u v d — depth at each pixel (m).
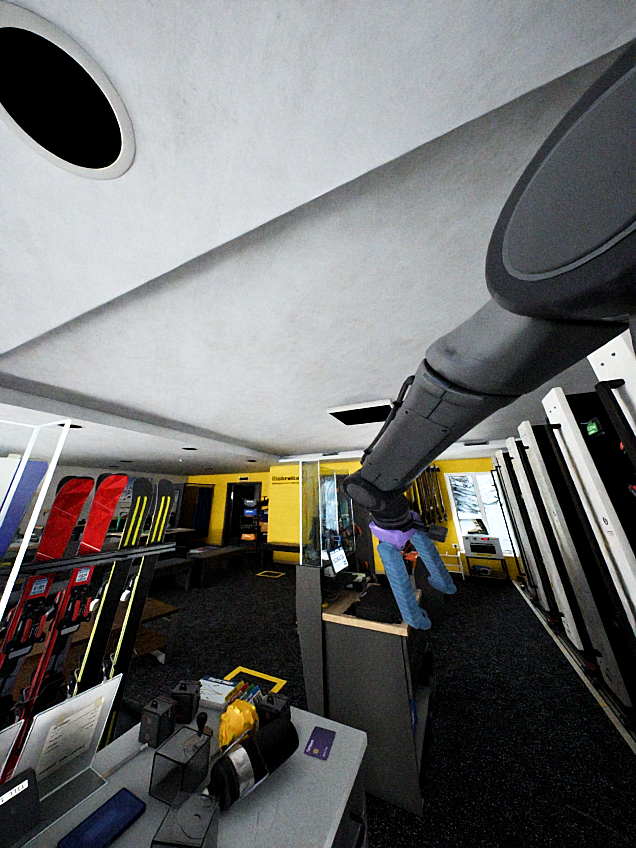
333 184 0.661
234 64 0.479
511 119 0.649
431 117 0.545
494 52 0.466
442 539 0.438
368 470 0.410
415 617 0.545
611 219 0.099
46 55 0.468
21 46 0.458
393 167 0.742
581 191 0.109
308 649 1.463
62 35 0.447
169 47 0.461
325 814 0.513
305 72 0.488
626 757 1.346
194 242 0.811
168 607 2.298
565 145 0.116
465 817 1.093
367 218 0.877
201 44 0.458
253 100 0.522
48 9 0.425
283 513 5.794
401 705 1.236
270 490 6.128
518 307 0.141
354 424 3.101
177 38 0.452
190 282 1.136
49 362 1.799
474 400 0.228
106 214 0.731
